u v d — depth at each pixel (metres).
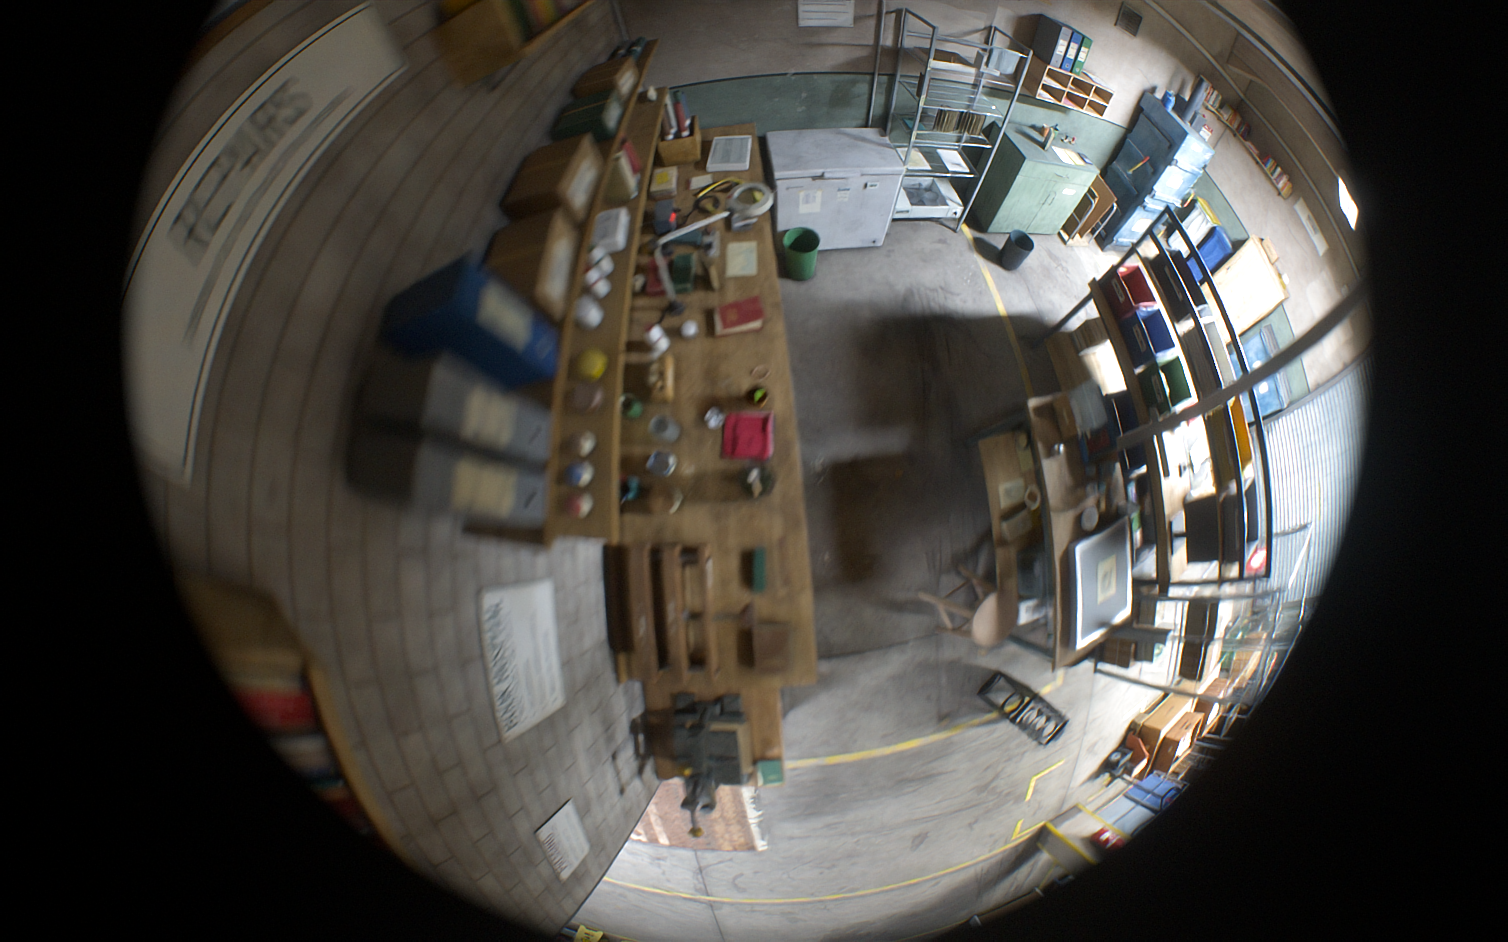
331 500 0.249
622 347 1.084
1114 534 0.953
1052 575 1.047
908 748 1.129
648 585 1.005
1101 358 1.999
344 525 0.259
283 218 0.189
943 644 1.494
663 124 1.934
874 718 1.307
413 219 0.487
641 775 0.695
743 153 2.108
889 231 2.927
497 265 0.687
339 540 0.238
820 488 2.073
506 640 0.515
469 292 0.435
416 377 0.352
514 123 0.800
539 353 0.618
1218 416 0.629
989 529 1.797
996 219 2.623
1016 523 1.580
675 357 1.559
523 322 0.584
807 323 2.591
